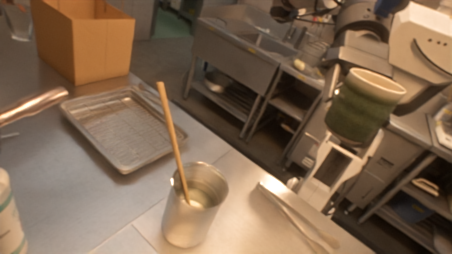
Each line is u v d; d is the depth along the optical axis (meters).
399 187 1.579
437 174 1.833
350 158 0.896
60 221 0.452
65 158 0.562
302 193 0.931
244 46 1.853
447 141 1.403
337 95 0.360
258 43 2.329
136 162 0.615
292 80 2.381
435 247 1.629
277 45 2.237
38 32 0.786
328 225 0.650
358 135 0.345
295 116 1.836
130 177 0.576
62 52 0.751
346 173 0.875
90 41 0.741
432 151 1.392
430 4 1.739
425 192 1.603
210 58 2.084
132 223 0.491
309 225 0.619
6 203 0.311
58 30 0.718
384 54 0.396
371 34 0.395
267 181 0.712
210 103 2.571
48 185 0.499
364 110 0.325
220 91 2.348
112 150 0.589
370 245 1.715
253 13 2.444
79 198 0.497
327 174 0.945
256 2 2.444
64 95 0.357
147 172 0.603
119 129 0.690
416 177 1.741
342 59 0.378
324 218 0.666
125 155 0.622
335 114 0.356
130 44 0.871
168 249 0.472
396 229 1.916
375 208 1.711
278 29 2.353
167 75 2.770
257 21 2.447
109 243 0.403
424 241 1.668
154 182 0.586
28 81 0.734
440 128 1.525
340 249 0.600
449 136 1.428
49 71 0.806
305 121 1.801
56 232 0.435
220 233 0.533
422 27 0.645
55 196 0.485
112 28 0.777
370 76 0.370
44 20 0.740
